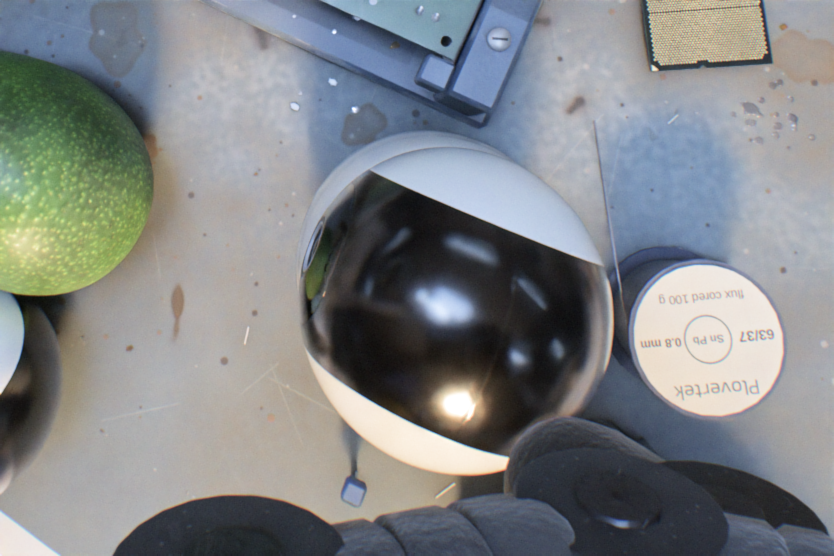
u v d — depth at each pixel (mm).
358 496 271
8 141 242
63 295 300
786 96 293
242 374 292
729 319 253
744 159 291
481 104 241
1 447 240
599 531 86
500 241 171
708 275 256
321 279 183
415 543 82
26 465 253
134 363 295
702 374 251
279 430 288
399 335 167
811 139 290
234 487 286
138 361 295
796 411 278
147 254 300
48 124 248
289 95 305
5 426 241
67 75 270
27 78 258
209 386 292
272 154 302
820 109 291
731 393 250
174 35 311
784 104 293
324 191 243
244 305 295
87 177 248
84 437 292
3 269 244
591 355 172
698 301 255
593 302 175
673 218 289
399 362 167
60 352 273
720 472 120
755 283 255
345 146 301
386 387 169
